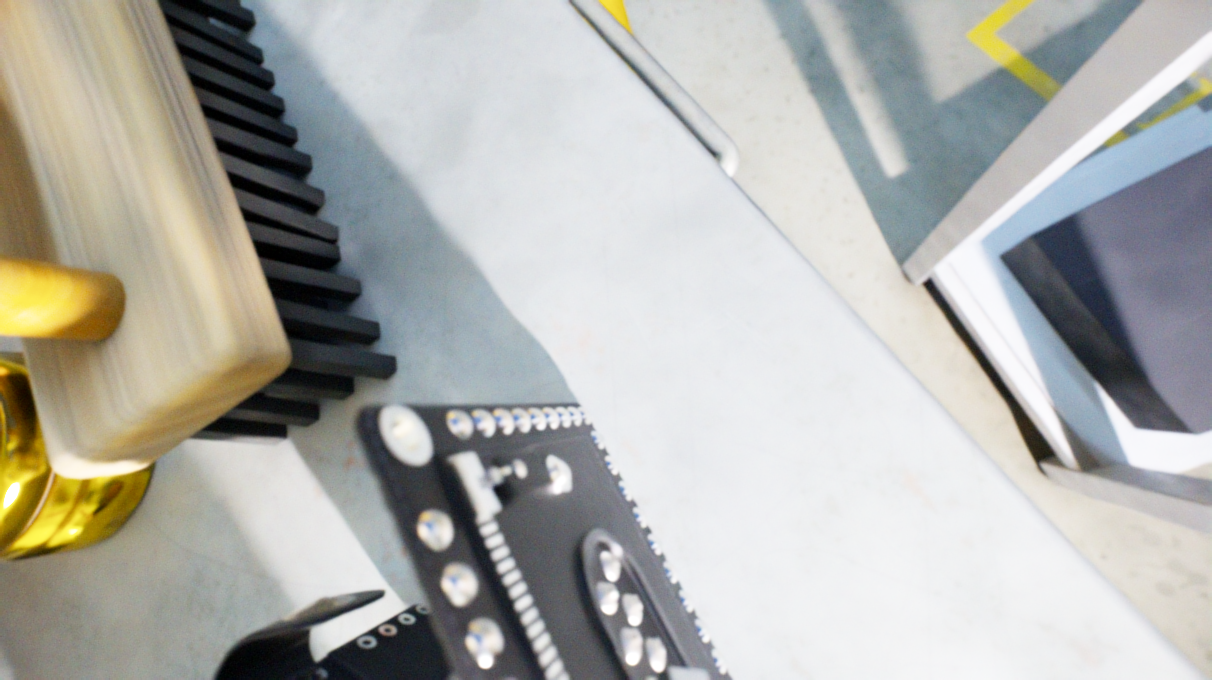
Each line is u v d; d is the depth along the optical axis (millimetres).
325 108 211
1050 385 714
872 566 136
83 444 138
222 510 203
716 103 1058
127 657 207
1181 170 620
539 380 170
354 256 198
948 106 932
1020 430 845
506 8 191
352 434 189
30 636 223
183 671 198
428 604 71
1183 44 301
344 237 201
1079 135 395
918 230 922
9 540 188
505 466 93
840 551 139
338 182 205
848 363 144
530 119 182
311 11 220
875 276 934
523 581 87
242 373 135
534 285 174
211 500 205
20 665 222
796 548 142
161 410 135
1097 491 689
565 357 168
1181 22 296
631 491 151
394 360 186
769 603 142
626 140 171
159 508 212
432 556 73
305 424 192
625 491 150
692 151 164
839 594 138
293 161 202
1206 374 592
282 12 225
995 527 130
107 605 213
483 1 194
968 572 130
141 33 163
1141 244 622
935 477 135
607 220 169
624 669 96
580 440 143
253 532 197
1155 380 604
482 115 188
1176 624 770
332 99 211
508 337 175
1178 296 607
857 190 960
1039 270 676
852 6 1001
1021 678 125
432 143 194
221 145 182
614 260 167
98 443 138
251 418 174
